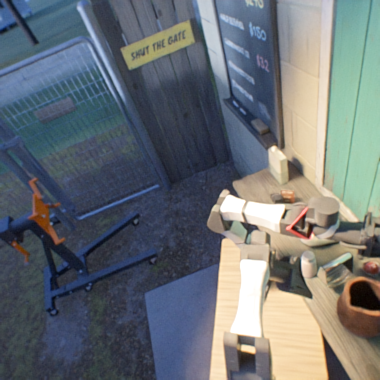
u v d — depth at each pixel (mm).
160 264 2336
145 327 1993
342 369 1495
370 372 752
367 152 847
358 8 675
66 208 2799
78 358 1984
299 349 894
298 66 1005
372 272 900
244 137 2095
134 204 2985
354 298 855
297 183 1294
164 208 2799
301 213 740
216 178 2875
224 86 2075
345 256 869
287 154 1425
